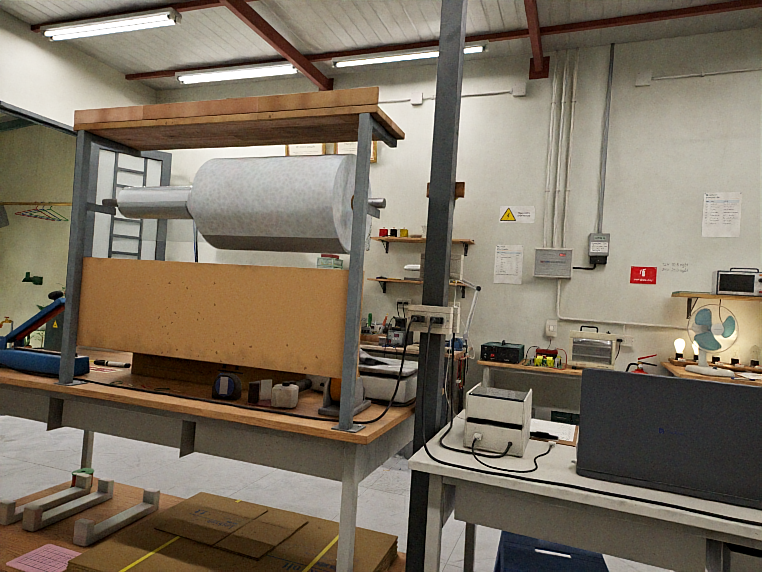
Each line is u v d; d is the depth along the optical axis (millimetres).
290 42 3976
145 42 4159
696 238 3474
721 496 1011
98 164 4517
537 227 3834
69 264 1451
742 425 969
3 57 3862
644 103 3619
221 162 1322
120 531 1788
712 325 2913
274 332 1240
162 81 4934
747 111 3408
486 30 3609
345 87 4444
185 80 4636
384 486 2981
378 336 3814
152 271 1379
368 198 1254
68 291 1448
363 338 3854
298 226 1217
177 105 1339
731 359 3281
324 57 4106
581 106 3763
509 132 3936
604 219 3676
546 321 3784
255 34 3892
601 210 3656
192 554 1547
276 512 1860
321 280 1201
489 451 1234
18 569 1540
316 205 1178
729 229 3409
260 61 4318
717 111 3466
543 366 3392
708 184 3464
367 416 1290
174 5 3549
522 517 1135
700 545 1019
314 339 1201
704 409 985
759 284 3153
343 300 1179
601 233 3624
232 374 1398
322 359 1192
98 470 2974
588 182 3723
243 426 1271
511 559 1336
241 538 1642
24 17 3926
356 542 1677
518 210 3884
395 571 1634
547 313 3784
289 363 1222
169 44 4163
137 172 4682
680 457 1020
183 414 1336
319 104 1193
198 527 1699
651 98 3606
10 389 1560
